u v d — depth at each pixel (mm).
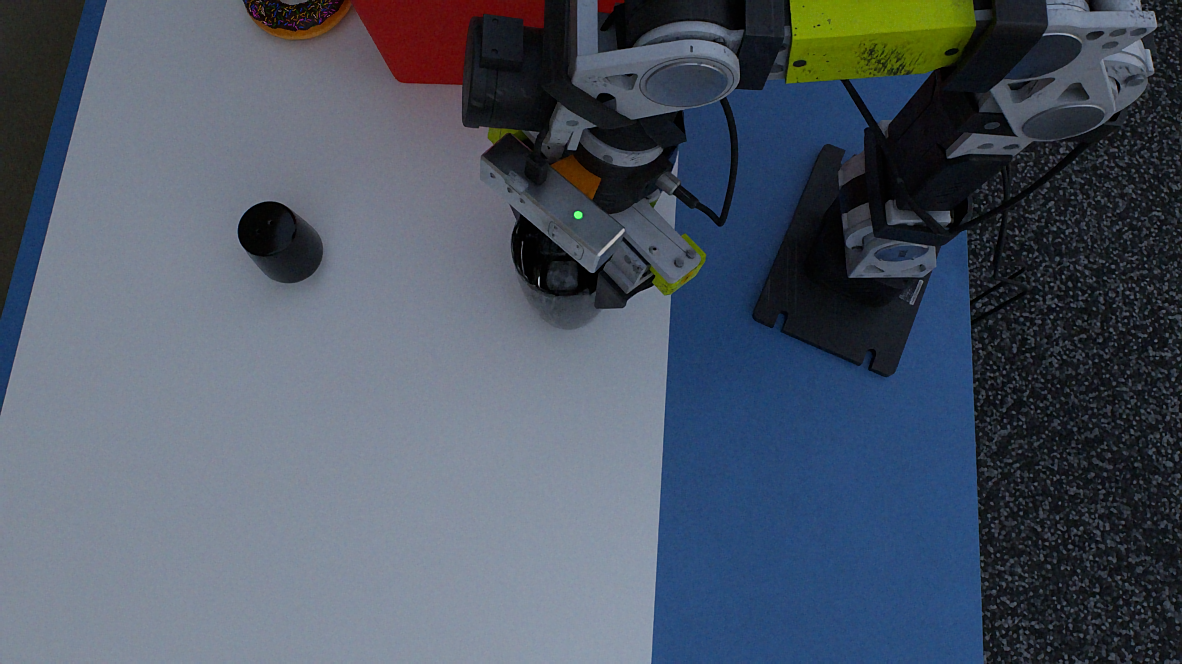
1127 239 1647
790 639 668
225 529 686
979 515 1510
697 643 667
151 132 777
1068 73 380
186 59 796
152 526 686
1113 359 1585
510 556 682
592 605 673
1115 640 1456
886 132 576
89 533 684
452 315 734
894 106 790
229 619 668
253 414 710
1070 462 1535
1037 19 343
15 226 926
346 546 683
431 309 735
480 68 423
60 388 715
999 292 1617
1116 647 1453
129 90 788
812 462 704
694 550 686
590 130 472
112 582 675
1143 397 1567
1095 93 398
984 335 1595
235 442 704
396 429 708
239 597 672
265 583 675
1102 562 1490
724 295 741
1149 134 1706
